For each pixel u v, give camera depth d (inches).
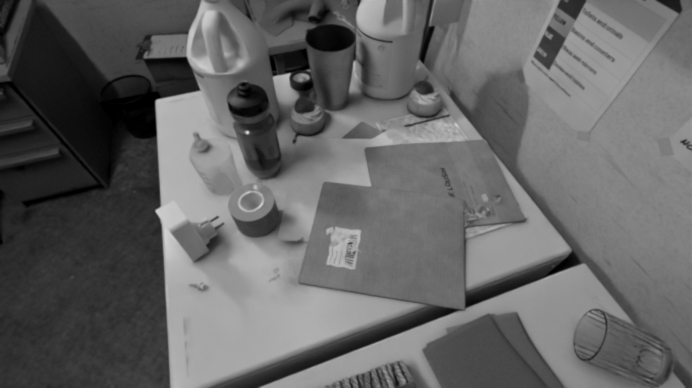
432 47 46.13
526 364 20.40
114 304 61.49
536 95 31.89
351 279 23.82
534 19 29.94
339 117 33.54
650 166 24.16
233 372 20.56
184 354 21.08
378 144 31.02
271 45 46.76
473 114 41.56
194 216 26.78
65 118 66.24
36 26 65.16
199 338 21.63
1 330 58.67
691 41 20.23
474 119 41.63
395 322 23.62
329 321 22.35
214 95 27.75
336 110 33.96
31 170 65.97
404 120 33.19
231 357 21.02
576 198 30.71
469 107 41.94
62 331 58.73
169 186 28.41
